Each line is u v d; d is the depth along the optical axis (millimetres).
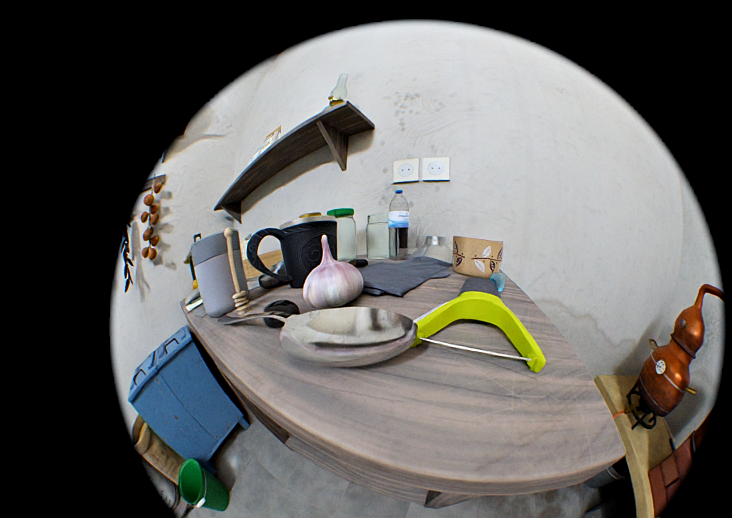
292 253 187
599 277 387
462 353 98
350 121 255
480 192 398
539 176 310
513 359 92
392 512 453
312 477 535
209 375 438
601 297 413
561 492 392
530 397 67
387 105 260
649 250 214
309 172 440
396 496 468
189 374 310
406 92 216
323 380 76
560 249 404
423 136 329
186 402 256
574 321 495
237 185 339
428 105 249
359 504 468
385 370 85
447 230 483
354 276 141
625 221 235
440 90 197
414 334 83
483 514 420
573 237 368
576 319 489
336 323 107
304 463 589
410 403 68
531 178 324
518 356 87
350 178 445
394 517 431
